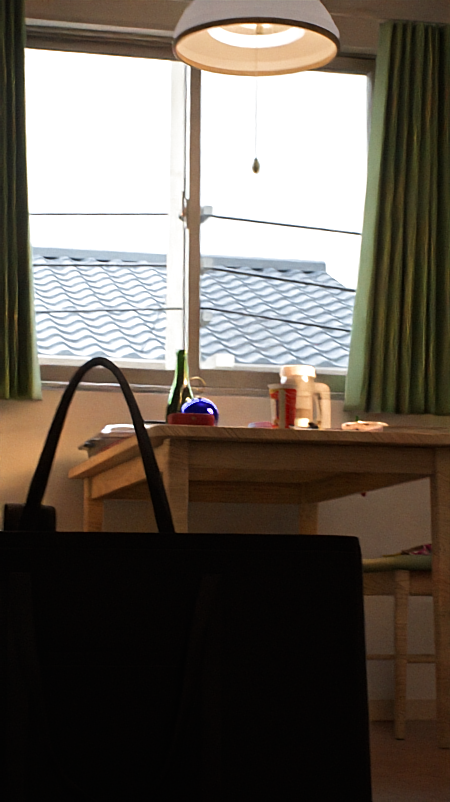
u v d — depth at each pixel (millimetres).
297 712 2099
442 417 5234
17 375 4857
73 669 2067
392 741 4153
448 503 3967
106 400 4994
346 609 2126
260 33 4505
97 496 4755
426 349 5185
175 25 5175
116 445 4198
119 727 2064
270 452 3894
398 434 3908
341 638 2120
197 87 5223
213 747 2078
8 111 4928
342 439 3875
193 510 5017
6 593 2075
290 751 2092
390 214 5150
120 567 2097
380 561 4377
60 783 2040
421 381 5147
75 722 2059
